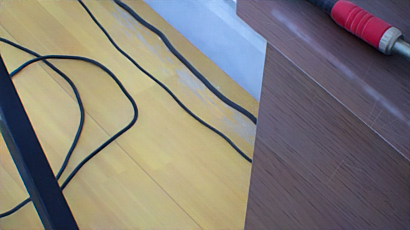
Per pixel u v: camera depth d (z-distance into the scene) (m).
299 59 0.551
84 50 1.441
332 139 0.579
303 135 0.599
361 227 0.592
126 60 1.432
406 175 0.542
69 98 1.380
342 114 0.563
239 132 1.355
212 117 1.370
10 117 1.055
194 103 1.385
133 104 1.373
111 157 1.316
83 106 1.371
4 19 1.475
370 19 0.533
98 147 1.326
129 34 1.466
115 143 1.332
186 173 1.305
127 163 1.311
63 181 1.287
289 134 0.610
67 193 1.275
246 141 1.345
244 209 1.272
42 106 1.368
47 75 1.405
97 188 1.282
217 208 1.271
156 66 1.427
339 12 0.539
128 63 1.428
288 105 0.598
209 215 1.264
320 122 0.581
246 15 0.571
